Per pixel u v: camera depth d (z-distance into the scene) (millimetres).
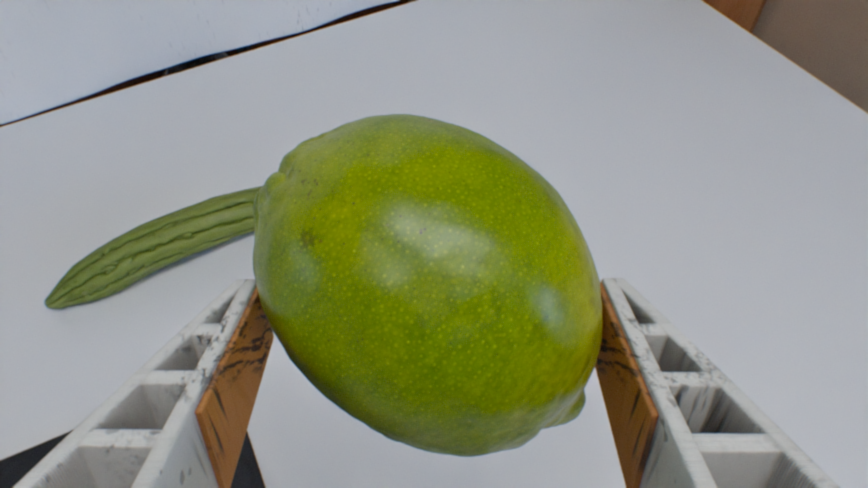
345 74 605
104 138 555
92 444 83
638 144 536
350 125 108
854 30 1174
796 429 379
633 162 523
